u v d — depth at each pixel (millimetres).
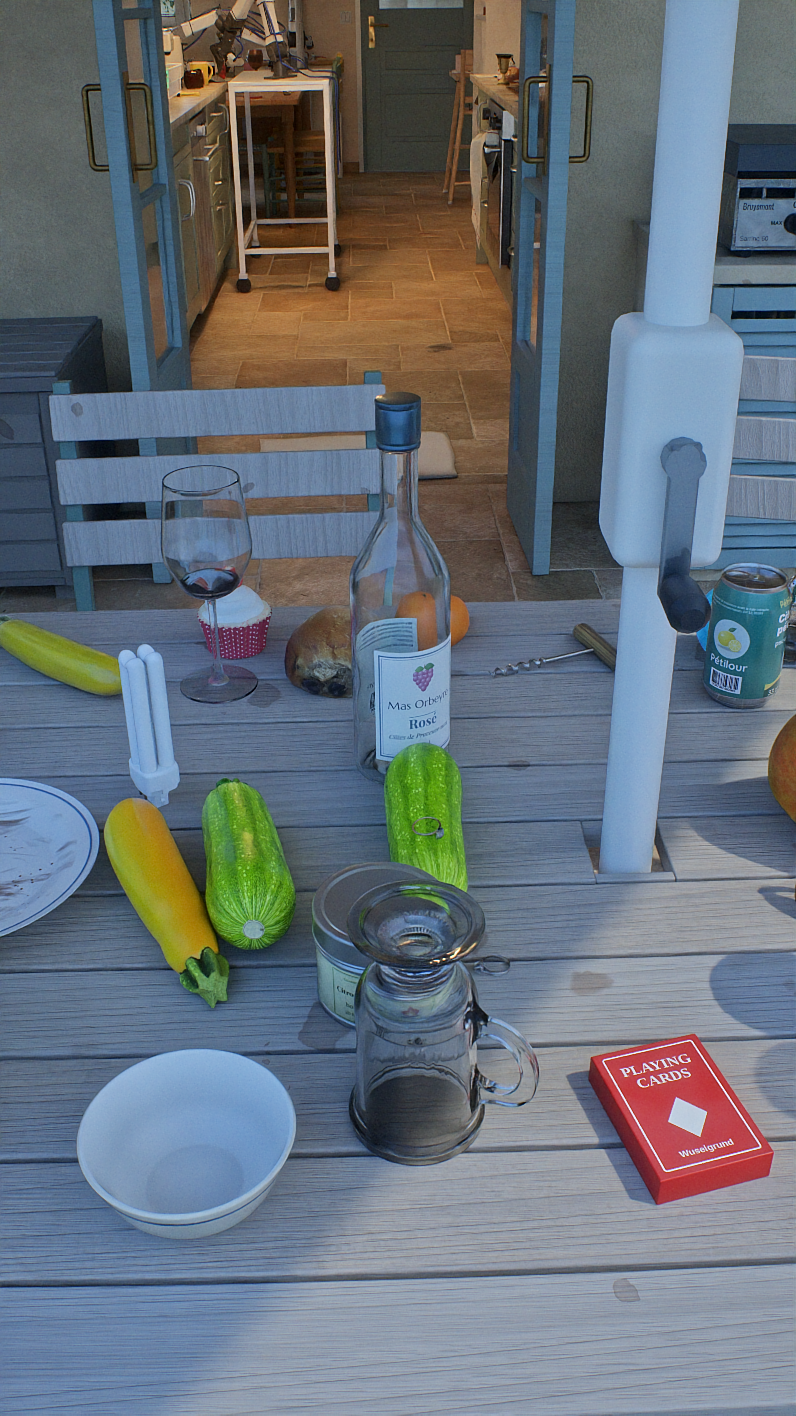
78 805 949
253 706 1114
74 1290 615
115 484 1618
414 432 882
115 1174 646
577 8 2969
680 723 1080
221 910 798
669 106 673
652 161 3144
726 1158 658
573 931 847
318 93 9588
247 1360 583
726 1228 642
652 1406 560
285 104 6878
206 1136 679
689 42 652
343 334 5308
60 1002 793
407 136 9765
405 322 5480
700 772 1013
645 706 847
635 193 3181
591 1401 563
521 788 997
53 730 1082
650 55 3023
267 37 5706
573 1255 630
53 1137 699
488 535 3378
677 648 1199
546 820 963
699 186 686
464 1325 597
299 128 8466
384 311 5667
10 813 956
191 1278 623
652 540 766
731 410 729
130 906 875
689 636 1221
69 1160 690
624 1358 581
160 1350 587
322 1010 785
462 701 1117
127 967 824
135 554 1651
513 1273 627
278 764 1031
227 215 6242
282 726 1083
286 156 7416
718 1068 738
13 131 3069
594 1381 571
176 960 792
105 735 1074
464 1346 588
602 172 3154
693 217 694
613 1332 593
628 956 830
